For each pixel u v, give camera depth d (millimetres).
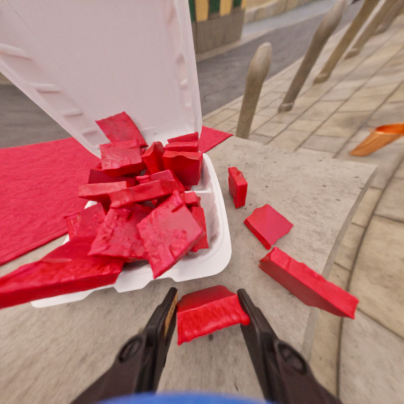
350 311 77
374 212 990
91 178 148
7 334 124
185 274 92
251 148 281
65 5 136
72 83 163
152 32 141
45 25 143
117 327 114
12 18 143
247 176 223
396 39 3427
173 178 133
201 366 98
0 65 143
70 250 91
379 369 599
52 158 300
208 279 128
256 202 185
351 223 947
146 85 162
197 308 78
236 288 121
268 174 222
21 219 194
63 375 106
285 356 58
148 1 132
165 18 134
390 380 589
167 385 96
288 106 2279
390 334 647
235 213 176
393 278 757
